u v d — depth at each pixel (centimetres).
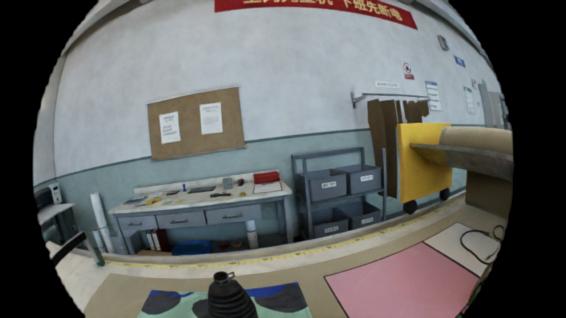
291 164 233.6
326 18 218.8
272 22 213.0
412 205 72.1
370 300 37.7
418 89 243.3
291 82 223.9
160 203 170.1
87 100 193.0
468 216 56.5
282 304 42.5
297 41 219.1
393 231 67.6
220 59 212.2
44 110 136.6
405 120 244.9
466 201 64.6
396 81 237.9
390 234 66.1
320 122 232.2
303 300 43.0
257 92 221.2
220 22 206.1
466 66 255.5
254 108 222.7
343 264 55.2
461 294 23.7
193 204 161.3
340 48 225.3
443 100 251.3
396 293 36.9
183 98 211.4
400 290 37.4
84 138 198.6
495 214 42.8
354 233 70.1
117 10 177.2
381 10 224.2
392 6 225.0
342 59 227.1
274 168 231.9
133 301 39.8
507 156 21.9
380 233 68.6
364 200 242.7
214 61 211.7
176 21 198.5
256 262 63.5
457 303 21.8
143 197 193.5
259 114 224.0
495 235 32.1
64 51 132.3
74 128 193.6
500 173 30.1
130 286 46.6
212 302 23.1
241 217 169.5
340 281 47.7
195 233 229.8
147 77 203.7
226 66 214.0
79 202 205.3
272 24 213.4
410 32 233.2
